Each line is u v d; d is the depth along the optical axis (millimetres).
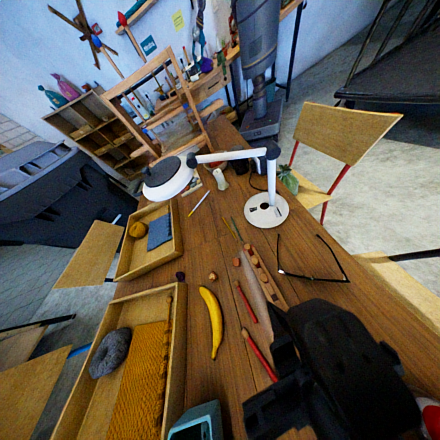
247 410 141
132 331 465
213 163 737
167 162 329
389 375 98
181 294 431
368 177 1143
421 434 237
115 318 497
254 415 139
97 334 449
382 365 99
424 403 233
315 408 127
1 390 521
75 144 2594
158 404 335
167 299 452
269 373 304
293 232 438
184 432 293
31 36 1830
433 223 891
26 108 2210
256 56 1302
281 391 140
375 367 98
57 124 2168
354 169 1220
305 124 701
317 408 126
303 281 364
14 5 1723
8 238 914
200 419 263
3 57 1915
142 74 680
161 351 392
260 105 1659
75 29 1813
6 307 2047
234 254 473
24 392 539
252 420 139
